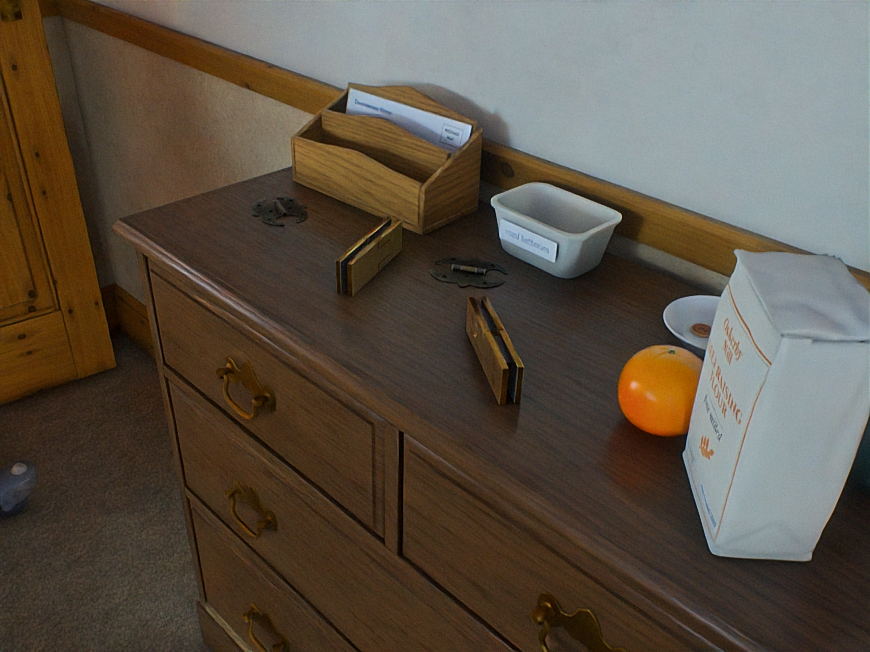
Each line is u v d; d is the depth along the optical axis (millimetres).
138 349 2269
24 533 1694
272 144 1475
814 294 529
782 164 832
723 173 881
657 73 893
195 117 1636
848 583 578
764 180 851
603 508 634
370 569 919
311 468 932
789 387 509
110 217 2137
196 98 1606
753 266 561
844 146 783
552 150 1033
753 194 865
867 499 650
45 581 1593
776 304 521
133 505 1770
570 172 1011
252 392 965
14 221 1859
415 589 869
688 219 913
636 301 903
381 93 1122
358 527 907
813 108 791
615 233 1009
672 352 686
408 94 1089
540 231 922
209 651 1472
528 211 1016
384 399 750
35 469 1709
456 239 1020
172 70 1633
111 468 1865
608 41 921
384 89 1115
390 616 926
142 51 1692
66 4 1832
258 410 976
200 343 1025
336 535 949
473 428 711
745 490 556
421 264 962
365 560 920
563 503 637
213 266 944
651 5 870
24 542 1674
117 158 1972
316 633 1101
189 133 1677
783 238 860
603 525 619
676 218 922
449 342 824
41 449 1913
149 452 1914
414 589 870
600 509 633
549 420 723
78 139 2052
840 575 584
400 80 1182
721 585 574
